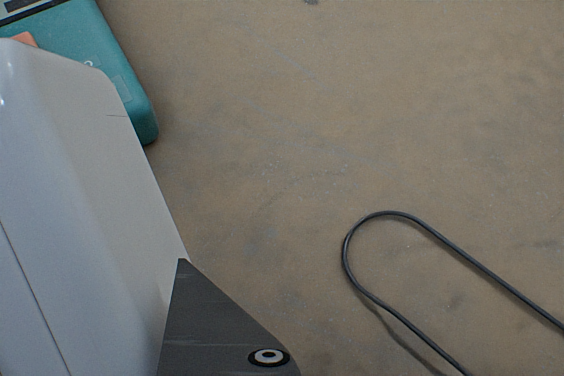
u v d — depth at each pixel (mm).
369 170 288
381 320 253
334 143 296
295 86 313
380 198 281
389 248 269
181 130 301
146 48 327
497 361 244
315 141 296
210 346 92
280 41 328
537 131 296
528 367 243
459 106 305
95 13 301
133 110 273
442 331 250
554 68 315
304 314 255
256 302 258
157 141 298
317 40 327
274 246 270
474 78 313
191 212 279
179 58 323
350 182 285
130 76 282
